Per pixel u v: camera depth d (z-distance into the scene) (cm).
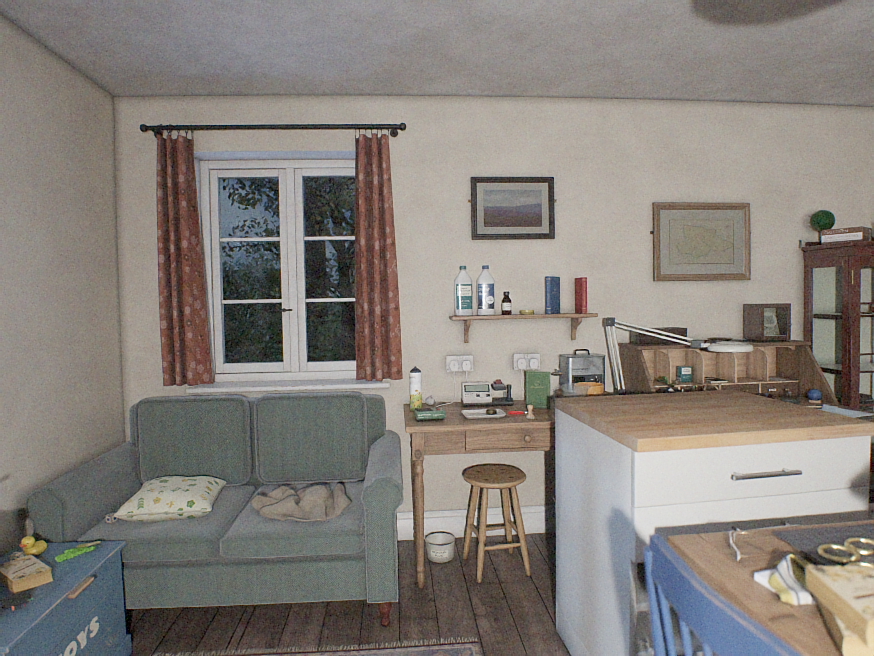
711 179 309.9
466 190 299.7
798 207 314.5
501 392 305.2
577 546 191.9
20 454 206.2
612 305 308.1
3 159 199.7
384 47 237.8
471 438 249.3
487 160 299.9
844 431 156.6
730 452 153.2
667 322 310.9
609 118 304.2
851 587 87.1
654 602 99.2
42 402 220.9
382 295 294.5
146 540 207.5
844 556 113.2
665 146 307.2
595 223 305.7
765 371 295.3
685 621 84.3
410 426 243.7
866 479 159.7
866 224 318.2
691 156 308.5
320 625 221.6
